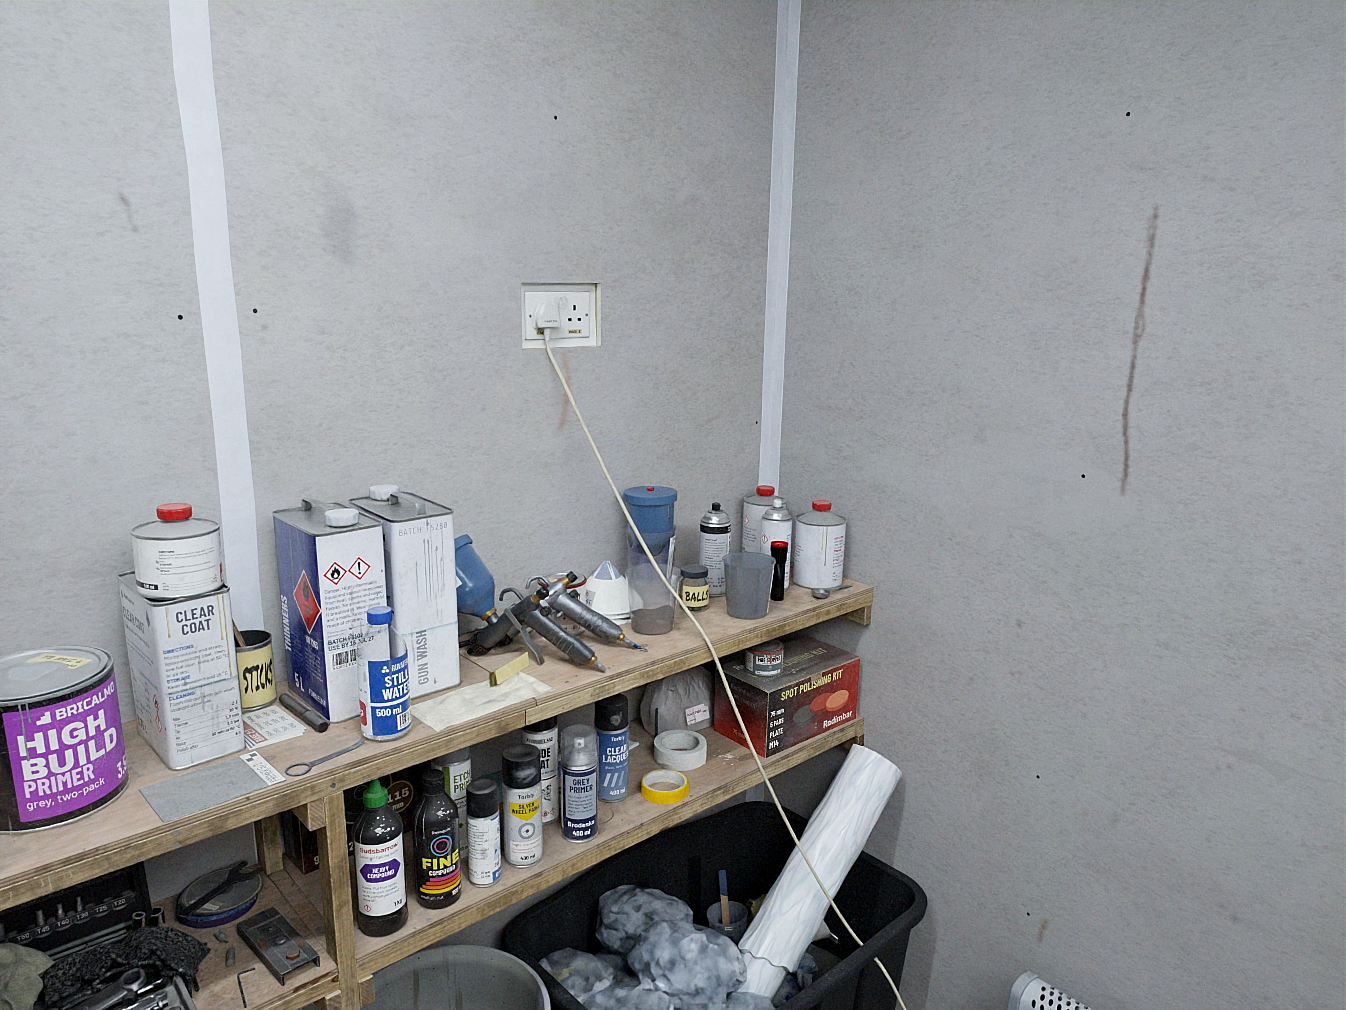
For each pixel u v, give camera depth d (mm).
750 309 2118
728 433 2150
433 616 1499
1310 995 1550
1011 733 1886
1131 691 1693
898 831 2140
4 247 1206
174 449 1385
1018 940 1948
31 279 1231
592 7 1702
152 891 1490
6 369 1232
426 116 1538
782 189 2102
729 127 1972
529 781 1560
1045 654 1806
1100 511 1685
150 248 1314
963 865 2022
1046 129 1652
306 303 1470
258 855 1587
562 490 1870
